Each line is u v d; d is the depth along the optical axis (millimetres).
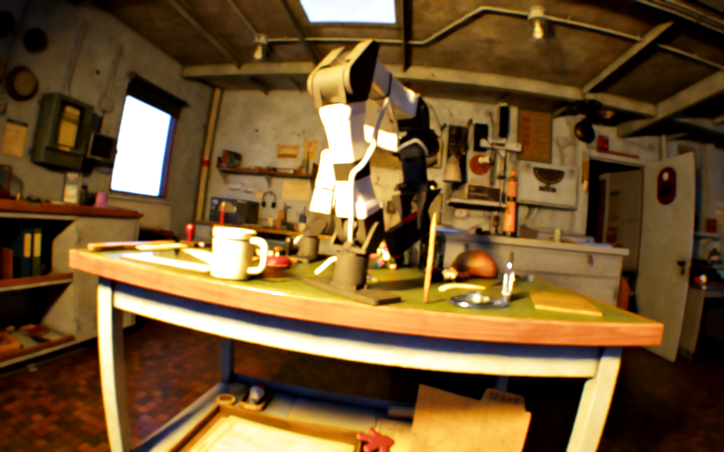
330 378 2039
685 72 1892
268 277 667
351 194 575
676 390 1802
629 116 2952
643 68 2043
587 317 535
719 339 2501
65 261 1597
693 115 2430
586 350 548
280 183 3560
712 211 2979
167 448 762
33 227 1376
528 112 3324
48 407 1045
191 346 2169
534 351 558
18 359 1162
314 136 3542
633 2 1422
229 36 2441
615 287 2191
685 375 2037
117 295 645
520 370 559
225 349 1237
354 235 612
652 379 2049
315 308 541
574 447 546
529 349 559
